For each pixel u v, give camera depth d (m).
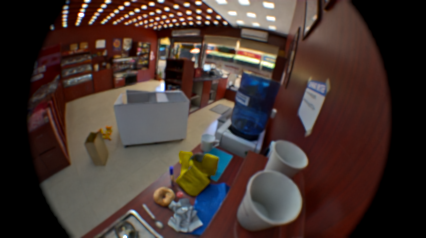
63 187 0.644
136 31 4.237
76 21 1.432
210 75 3.925
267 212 0.136
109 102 3.016
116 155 1.522
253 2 1.589
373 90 0.055
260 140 0.820
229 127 0.952
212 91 3.886
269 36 3.203
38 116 0.499
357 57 0.085
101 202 0.830
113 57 3.594
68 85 2.272
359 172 0.058
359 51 0.076
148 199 0.418
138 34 4.411
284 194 0.123
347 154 0.094
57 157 0.759
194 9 2.459
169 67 2.557
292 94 0.660
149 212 0.357
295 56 0.835
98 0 1.040
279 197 0.128
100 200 0.844
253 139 0.821
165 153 1.840
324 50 0.238
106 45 3.346
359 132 0.079
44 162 0.519
